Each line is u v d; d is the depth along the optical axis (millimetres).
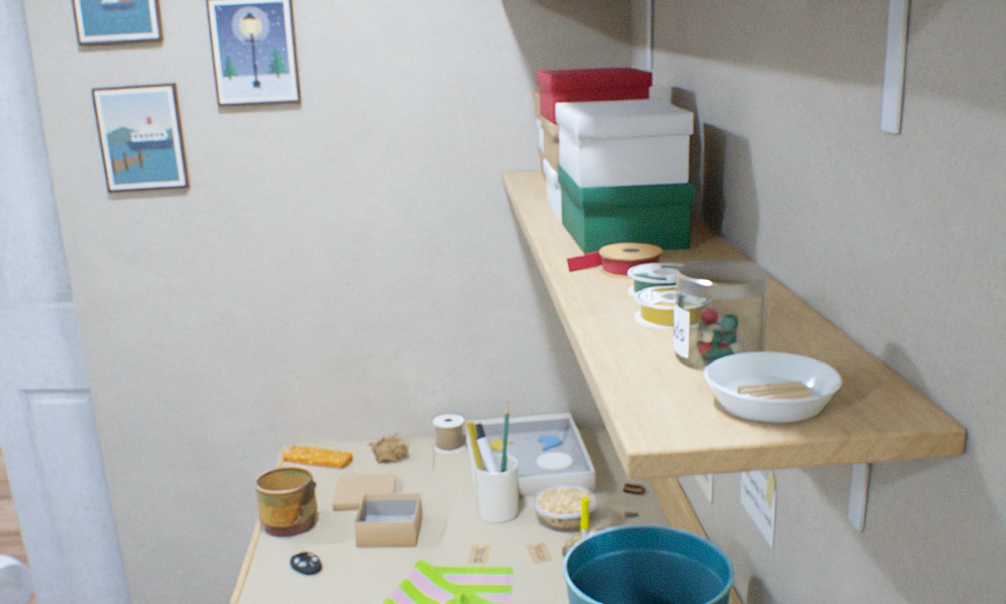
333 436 1742
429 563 1344
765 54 928
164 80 1533
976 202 571
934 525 645
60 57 1512
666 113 1009
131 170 1561
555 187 1229
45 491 2032
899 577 701
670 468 589
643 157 1018
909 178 654
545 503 1420
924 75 624
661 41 1351
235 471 1752
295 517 1413
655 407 647
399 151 1590
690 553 1077
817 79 804
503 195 1623
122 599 2102
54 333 1907
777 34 892
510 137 1594
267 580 1317
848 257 765
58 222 1838
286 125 1567
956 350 605
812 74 814
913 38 635
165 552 1796
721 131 1092
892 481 706
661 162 1021
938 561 641
